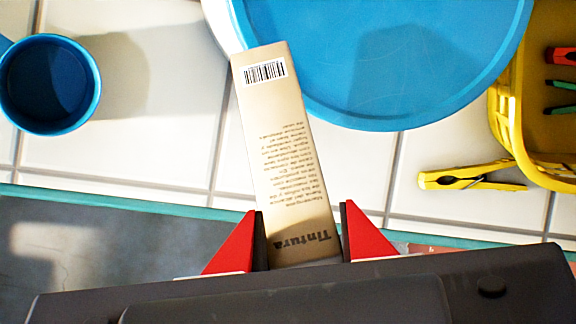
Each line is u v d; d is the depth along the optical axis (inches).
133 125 21.62
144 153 21.76
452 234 23.97
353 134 22.98
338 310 6.81
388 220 23.48
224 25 19.13
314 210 11.47
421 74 18.07
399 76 17.96
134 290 8.68
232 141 22.24
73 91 21.11
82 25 21.07
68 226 55.84
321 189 11.69
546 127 24.10
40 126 20.40
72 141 21.31
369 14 17.66
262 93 13.14
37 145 21.13
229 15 17.23
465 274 8.27
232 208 22.44
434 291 6.87
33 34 20.83
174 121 21.84
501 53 18.38
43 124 20.67
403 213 23.56
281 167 12.08
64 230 55.81
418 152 23.47
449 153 23.68
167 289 8.63
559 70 24.00
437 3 17.98
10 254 55.19
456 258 8.49
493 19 18.31
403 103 18.04
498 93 22.68
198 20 21.71
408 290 6.92
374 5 17.67
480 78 18.34
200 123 22.00
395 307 6.77
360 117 17.80
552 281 8.03
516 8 18.40
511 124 21.24
